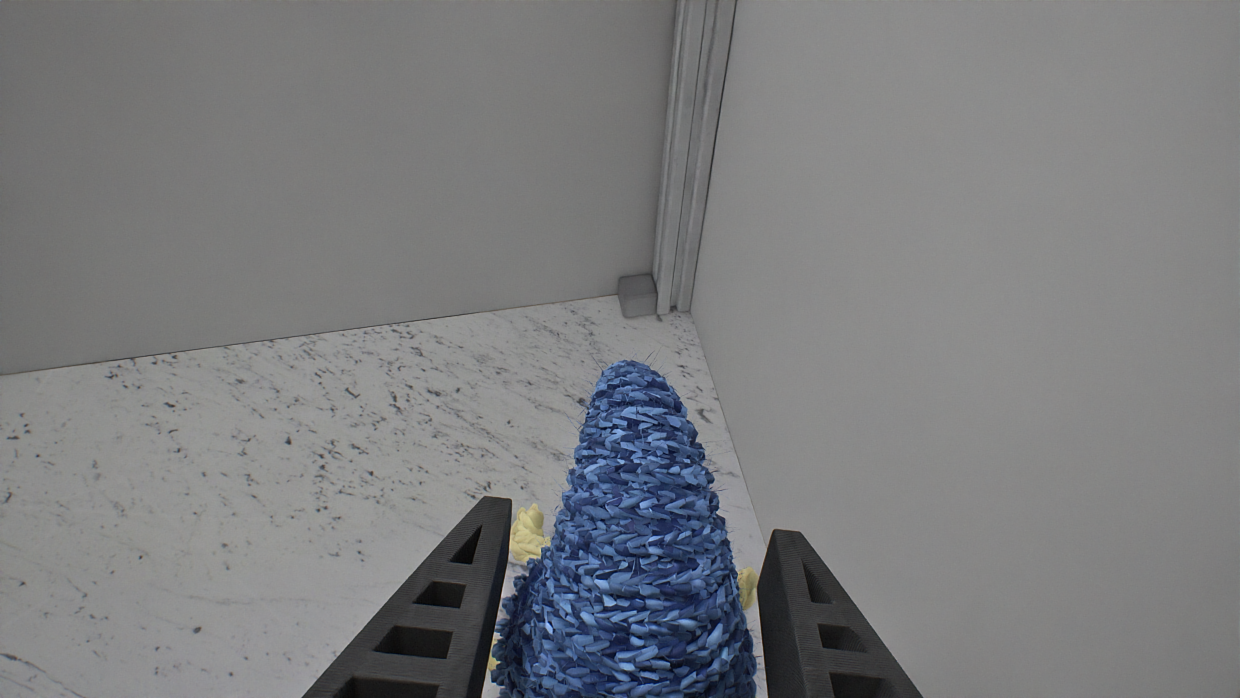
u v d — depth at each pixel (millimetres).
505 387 474
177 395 463
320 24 346
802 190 313
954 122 210
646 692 105
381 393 468
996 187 197
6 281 417
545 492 436
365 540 417
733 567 115
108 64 342
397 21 352
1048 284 184
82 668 377
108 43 335
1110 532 175
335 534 419
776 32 316
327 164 400
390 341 490
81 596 396
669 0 369
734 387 439
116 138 368
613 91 400
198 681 376
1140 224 156
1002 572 217
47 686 372
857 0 251
